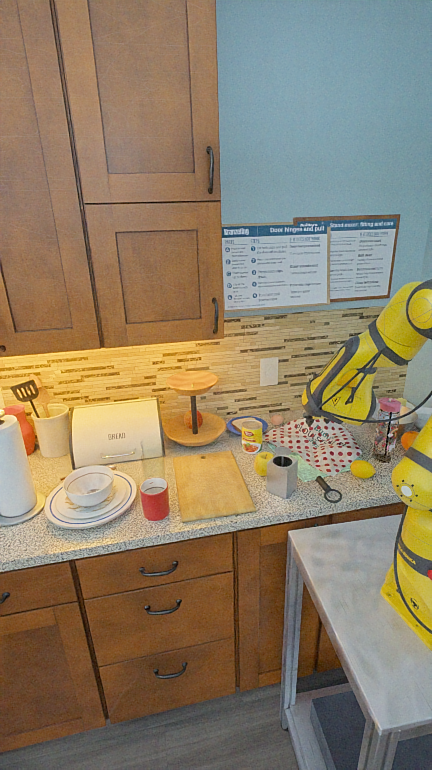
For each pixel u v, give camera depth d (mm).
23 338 1098
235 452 1426
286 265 1475
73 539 1043
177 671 1289
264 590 1247
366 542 1037
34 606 1074
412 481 707
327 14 1245
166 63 946
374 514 1212
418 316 660
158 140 1000
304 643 1373
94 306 1106
